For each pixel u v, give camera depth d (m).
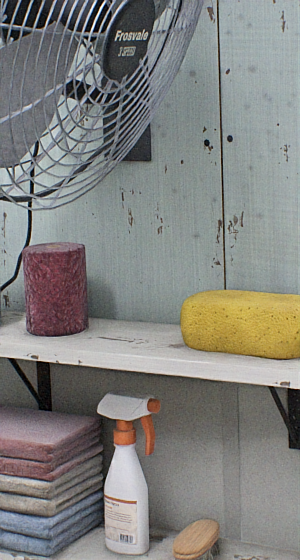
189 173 1.741
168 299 1.789
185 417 1.798
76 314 1.738
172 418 1.809
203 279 1.755
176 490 1.825
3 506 1.776
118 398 1.725
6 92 1.436
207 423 1.780
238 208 1.710
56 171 1.854
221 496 1.787
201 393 1.778
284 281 1.692
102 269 1.839
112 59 1.430
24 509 1.758
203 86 1.709
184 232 1.759
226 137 1.703
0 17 1.265
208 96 1.708
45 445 1.731
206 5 1.688
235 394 1.747
